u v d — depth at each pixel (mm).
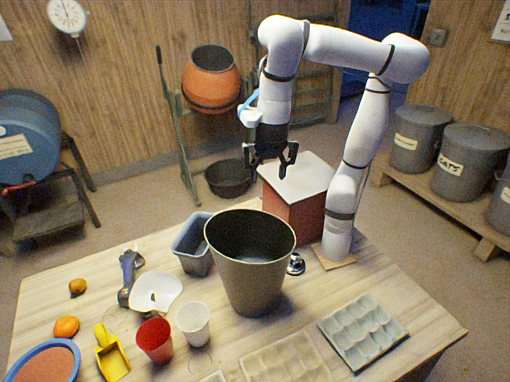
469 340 1696
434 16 2331
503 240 1941
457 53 2262
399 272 1083
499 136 2012
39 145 1995
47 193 2900
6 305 2029
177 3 2555
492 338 1700
